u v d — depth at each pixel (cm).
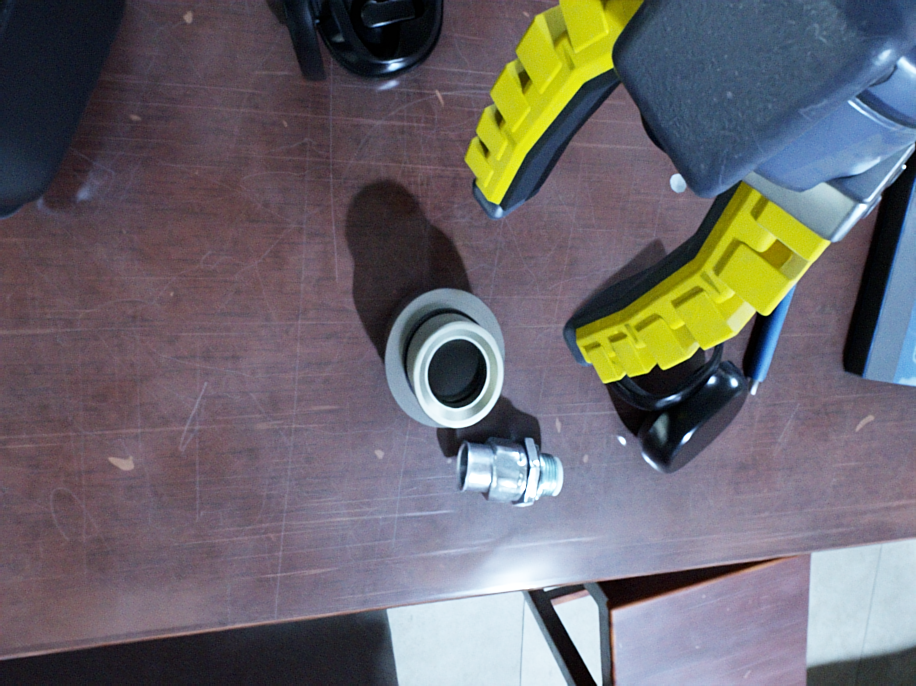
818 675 166.7
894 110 7.1
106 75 22.5
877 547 162.1
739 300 11.7
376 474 28.4
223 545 27.3
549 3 25.9
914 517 37.8
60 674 48.9
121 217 23.6
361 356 27.1
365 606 29.7
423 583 30.2
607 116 27.6
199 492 26.5
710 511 33.7
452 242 27.0
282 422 26.8
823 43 5.1
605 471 31.5
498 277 27.9
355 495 28.4
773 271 10.0
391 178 25.8
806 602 74.3
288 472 27.3
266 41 23.6
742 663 73.7
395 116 25.3
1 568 25.2
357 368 27.1
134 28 22.4
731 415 28.9
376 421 27.9
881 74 5.1
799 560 72.5
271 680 63.0
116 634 26.9
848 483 35.8
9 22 15.2
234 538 27.4
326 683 68.3
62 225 23.2
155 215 23.9
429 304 24.2
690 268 11.6
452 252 27.1
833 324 33.2
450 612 133.6
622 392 27.0
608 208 28.5
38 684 47.1
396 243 26.4
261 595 28.2
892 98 7.0
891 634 170.6
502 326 28.4
